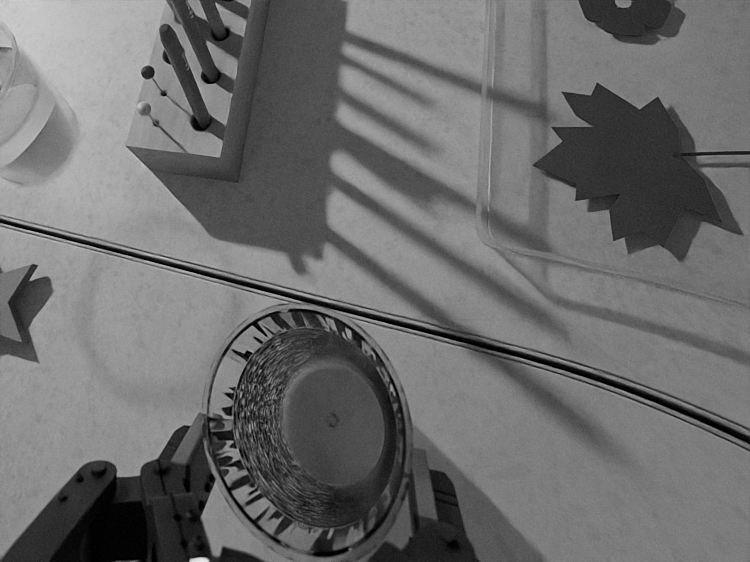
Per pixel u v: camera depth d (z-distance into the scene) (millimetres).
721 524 247
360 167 344
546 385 271
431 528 174
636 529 249
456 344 288
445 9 381
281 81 387
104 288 349
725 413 258
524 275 295
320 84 378
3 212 394
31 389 331
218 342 318
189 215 358
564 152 315
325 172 348
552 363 280
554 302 286
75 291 353
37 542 165
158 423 306
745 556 244
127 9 455
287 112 374
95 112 414
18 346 346
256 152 366
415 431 275
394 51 376
